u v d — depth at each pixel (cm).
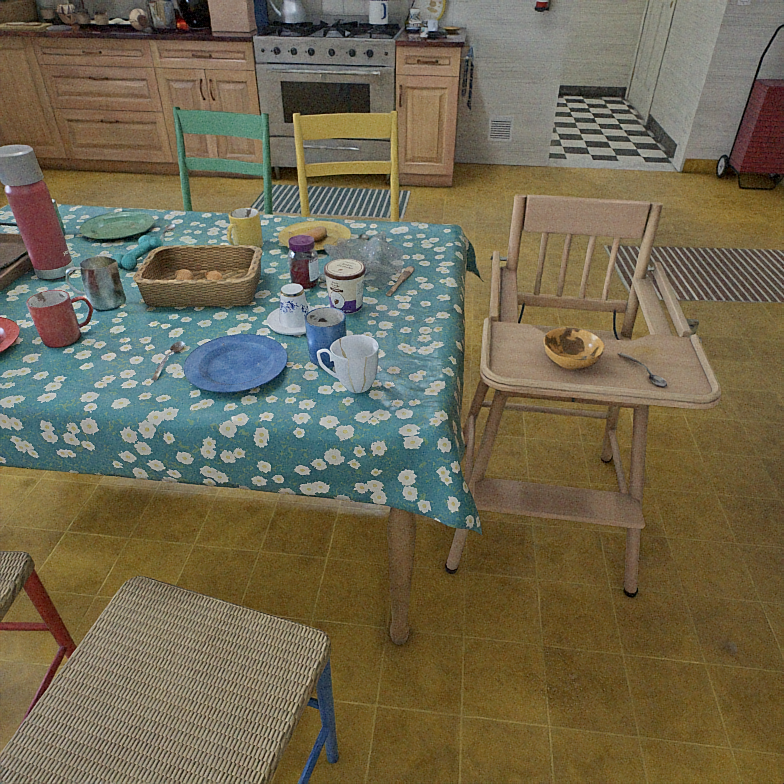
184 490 198.3
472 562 176.6
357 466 107.6
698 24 454.5
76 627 159.6
